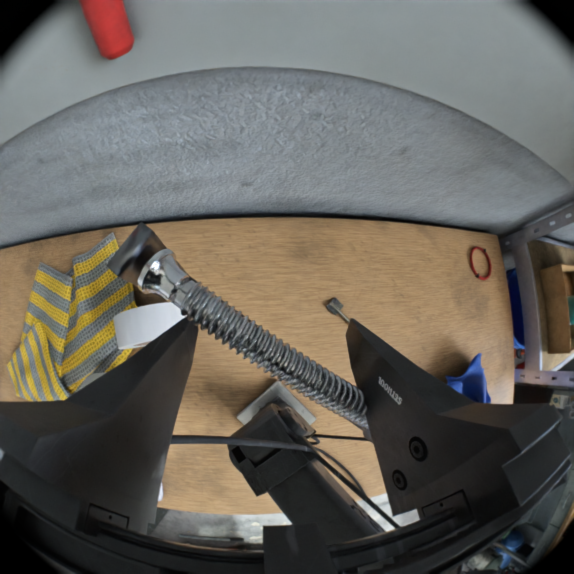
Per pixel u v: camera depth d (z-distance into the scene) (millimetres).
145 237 66
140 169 234
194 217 383
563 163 148
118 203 294
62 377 264
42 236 324
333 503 138
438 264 400
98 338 288
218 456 293
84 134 151
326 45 102
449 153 227
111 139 173
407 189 322
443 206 365
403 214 406
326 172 287
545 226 326
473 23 57
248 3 69
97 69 82
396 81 126
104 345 286
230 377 322
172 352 68
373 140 224
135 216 344
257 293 350
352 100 171
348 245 383
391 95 159
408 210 389
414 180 296
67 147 156
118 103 134
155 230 350
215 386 316
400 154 244
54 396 243
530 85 81
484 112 132
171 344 68
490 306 401
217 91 153
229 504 274
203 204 345
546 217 343
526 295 399
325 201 364
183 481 274
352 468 310
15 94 53
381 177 295
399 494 54
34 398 239
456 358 368
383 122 195
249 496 282
